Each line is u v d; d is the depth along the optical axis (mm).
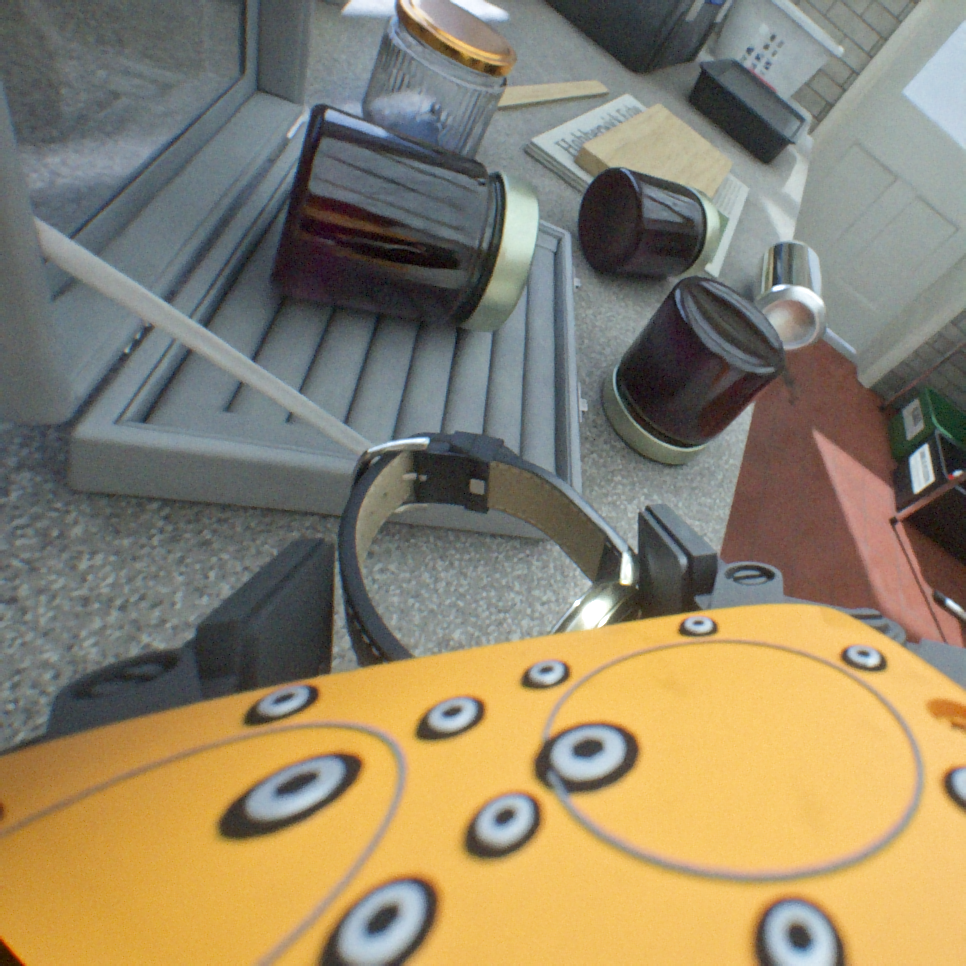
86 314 164
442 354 250
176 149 209
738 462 361
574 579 241
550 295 324
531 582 229
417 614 198
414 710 51
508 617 215
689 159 617
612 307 394
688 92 952
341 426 178
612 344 366
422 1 336
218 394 186
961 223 2647
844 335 3060
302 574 101
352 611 113
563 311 311
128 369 169
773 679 56
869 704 52
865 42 2167
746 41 1633
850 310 2983
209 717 54
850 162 2641
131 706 68
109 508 171
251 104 261
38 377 138
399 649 109
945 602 1973
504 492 160
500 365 266
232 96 245
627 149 529
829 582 1716
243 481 179
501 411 248
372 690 56
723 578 101
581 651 63
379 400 217
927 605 1933
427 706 52
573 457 245
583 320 365
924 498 2060
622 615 119
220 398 186
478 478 154
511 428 245
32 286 123
